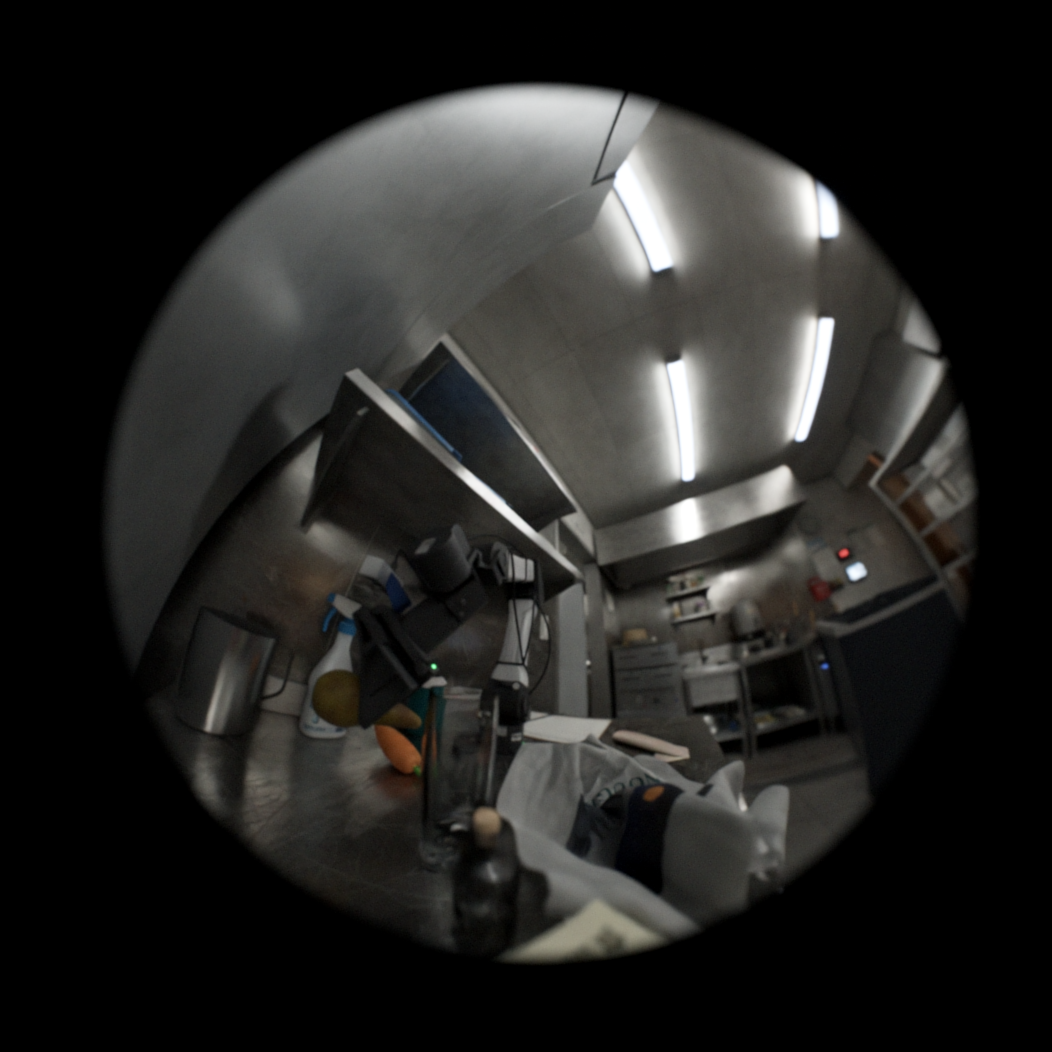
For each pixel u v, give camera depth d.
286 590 0.216
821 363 0.547
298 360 0.126
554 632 0.996
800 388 0.808
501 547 0.319
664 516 1.935
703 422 1.327
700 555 2.122
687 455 1.554
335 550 0.325
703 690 1.079
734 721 0.933
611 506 2.274
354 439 0.263
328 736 0.134
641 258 0.542
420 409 0.553
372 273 0.108
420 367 0.444
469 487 0.364
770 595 1.458
